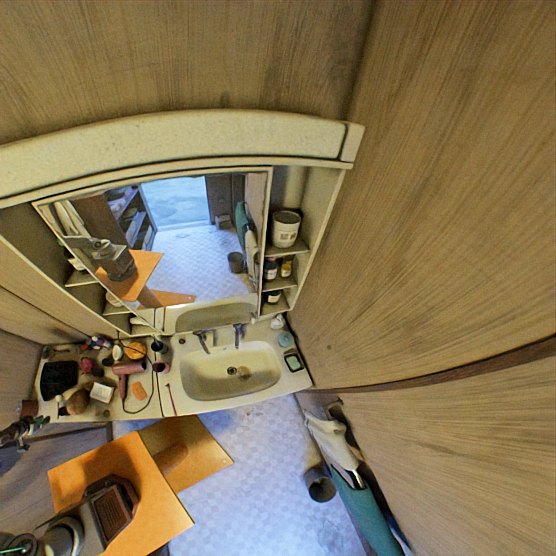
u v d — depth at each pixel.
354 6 0.131
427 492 0.183
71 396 0.478
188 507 0.551
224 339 0.950
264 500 0.655
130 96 0.183
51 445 0.399
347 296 0.480
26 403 0.381
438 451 0.193
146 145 0.175
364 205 0.360
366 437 0.424
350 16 0.145
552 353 0.088
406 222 0.275
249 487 0.721
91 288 0.415
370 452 0.398
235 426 1.085
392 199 0.290
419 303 0.274
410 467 0.242
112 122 0.137
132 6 0.084
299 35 0.169
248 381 0.915
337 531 0.491
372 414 0.402
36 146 0.109
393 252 0.316
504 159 0.115
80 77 0.127
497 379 0.140
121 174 0.187
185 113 0.164
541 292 0.106
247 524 0.516
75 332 0.649
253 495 0.677
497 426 0.121
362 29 0.164
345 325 0.508
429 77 0.140
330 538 0.458
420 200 0.240
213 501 0.610
